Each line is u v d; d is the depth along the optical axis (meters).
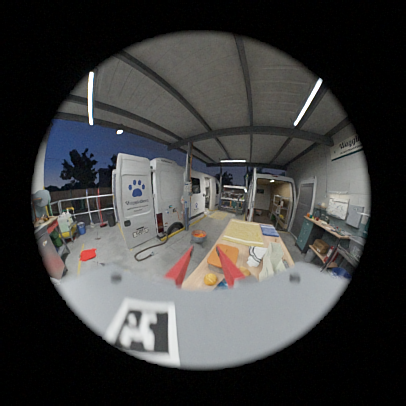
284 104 0.452
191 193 2.339
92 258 0.586
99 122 0.574
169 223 2.327
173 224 2.441
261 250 0.509
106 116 0.591
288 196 2.425
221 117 1.289
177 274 0.054
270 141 1.679
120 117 0.817
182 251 1.577
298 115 0.394
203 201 3.777
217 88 0.597
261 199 5.569
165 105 0.918
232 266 0.065
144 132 1.650
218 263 0.374
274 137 1.432
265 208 5.453
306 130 0.622
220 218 3.688
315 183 0.963
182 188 2.722
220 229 2.667
